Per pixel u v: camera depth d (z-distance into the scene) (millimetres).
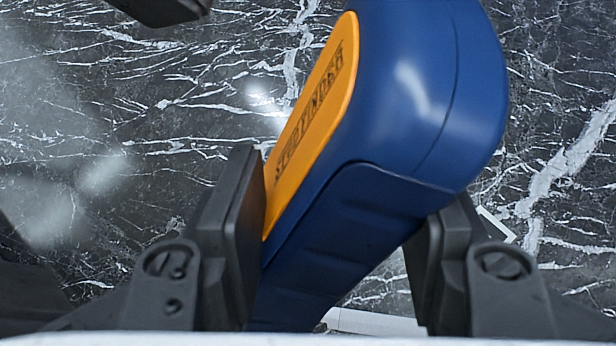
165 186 451
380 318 403
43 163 468
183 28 478
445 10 81
